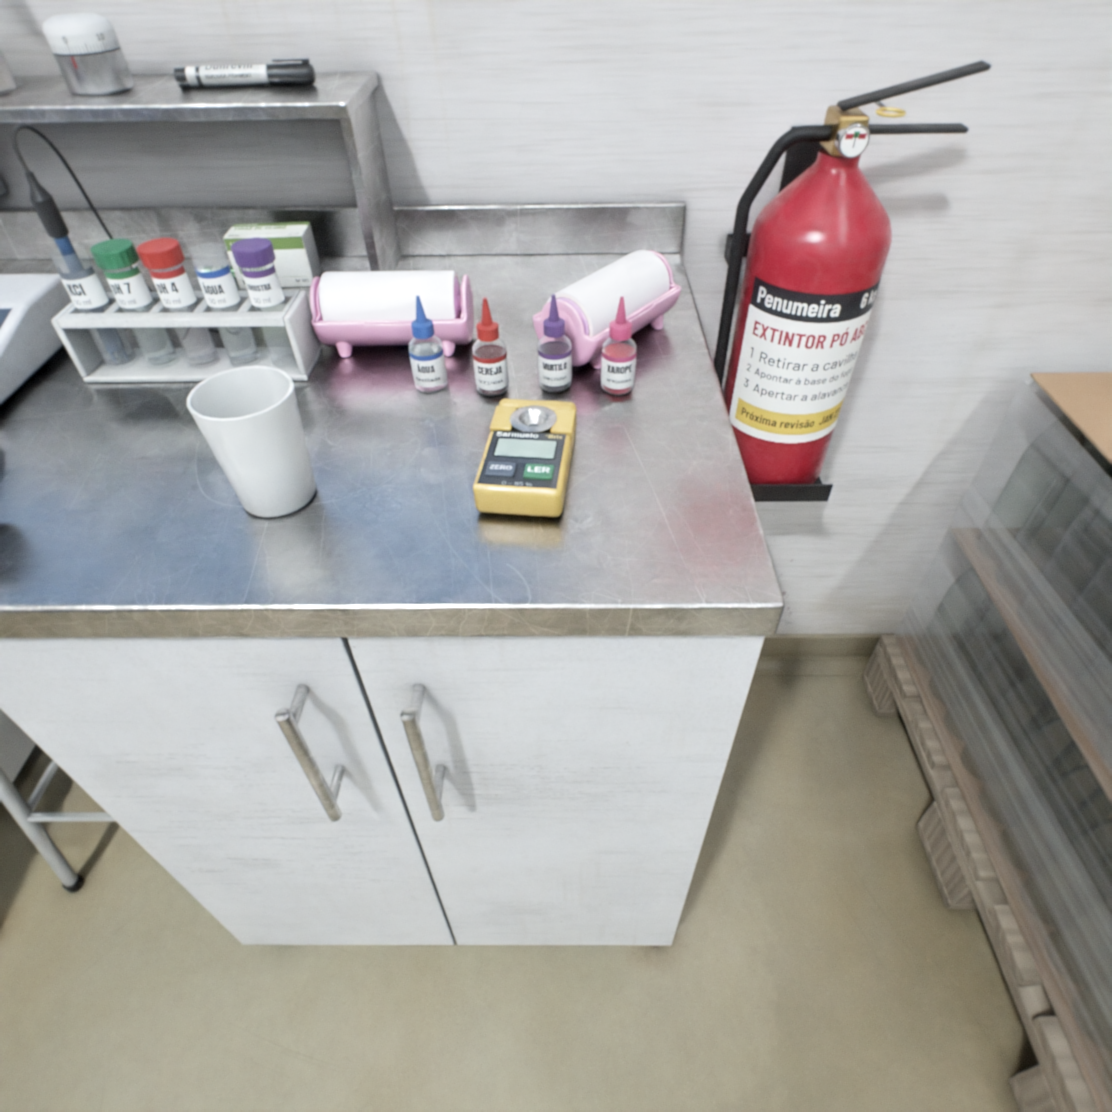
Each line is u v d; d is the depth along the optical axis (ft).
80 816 3.519
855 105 2.326
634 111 2.656
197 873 2.727
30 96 2.328
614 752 2.071
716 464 1.918
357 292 2.247
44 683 1.840
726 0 2.423
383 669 1.789
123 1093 3.310
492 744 2.043
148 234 2.932
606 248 2.962
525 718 1.946
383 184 2.701
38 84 2.463
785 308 2.631
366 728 1.986
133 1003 3.574
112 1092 3.313
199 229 2.917
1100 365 3.391
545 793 2.253
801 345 2.698
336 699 1.885
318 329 2.272
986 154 2.753
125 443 2.024
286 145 2.743
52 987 3.630
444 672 1.797
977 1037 3.426
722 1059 3.375
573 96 2.623
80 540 1.730
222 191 2.862
